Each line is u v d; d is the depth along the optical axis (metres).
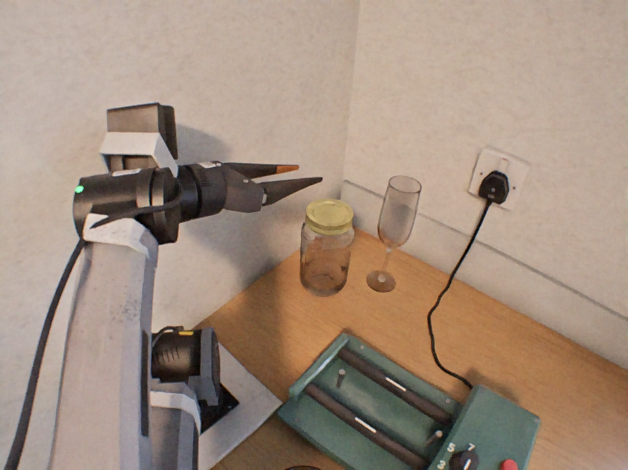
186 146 0.414
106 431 0.132
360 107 0.655
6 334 0.301
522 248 0.563
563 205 0.477
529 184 0.504
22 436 0.113
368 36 0.566
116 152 0.246
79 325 0.164
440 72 0.518
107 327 0.166
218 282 0.586
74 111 0.282
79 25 0.245
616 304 0.469
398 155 0.652
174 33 0.327
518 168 0.480
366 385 0.449
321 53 0.530
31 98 0.242
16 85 0.227
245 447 0.399
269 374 0.489
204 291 0.566
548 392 0.451
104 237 0.190
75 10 0.236
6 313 0.294
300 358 0.513
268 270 0.699
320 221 0.512
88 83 0.280
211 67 0.387
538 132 0.456
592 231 0.457
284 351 0.522
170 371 0.330
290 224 0.688
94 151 0.319
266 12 0.406
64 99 0.268
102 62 0.281
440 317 0.582
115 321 0.169
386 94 0.604
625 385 0.449
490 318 0.579
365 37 0.570
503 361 0.505
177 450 0.227
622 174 0.390
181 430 0.247
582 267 0.492
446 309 0.596
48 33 0.228
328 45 0.533
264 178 0.564
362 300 0.610
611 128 0.376
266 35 0.427
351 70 0.616
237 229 0.566
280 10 0.422
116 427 0.134
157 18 0.302
